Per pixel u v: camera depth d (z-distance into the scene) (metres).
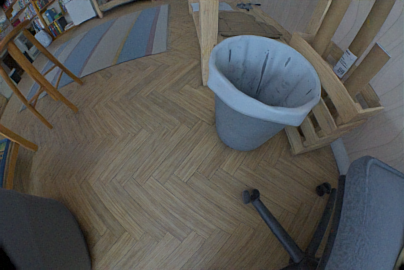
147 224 0.397
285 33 0.610
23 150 0.486
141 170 0.487
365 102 0.316
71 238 0.258
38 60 1.221
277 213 0.410
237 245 0.366
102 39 1.024
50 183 0.421
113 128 0.569
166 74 0.715
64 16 1.420
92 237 0.343
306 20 0.492
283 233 0.292
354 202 0.079
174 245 0.366
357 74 0.214
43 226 0.180
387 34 0.139
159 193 0.451
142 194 0.446
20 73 1.110
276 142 0.535
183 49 0.826
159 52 0.811
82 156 0.502
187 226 0.400
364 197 0.072
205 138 0.547
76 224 0.331
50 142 0.527
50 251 0.142
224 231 0.392
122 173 0.478
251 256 0.342
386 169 0.080
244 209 0.425
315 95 0.245
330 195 0.349
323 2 0.292
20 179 0.386
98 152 0.514
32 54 1.208
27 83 0.910
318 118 0.345
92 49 0.948
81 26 1.535
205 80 0.634
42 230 0.166
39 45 0.317
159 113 0.601
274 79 0.432
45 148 0.508
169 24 1.044
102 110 0.617
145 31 0.992
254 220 0.405
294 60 0.330
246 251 0.353
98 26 1.283
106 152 0.516
